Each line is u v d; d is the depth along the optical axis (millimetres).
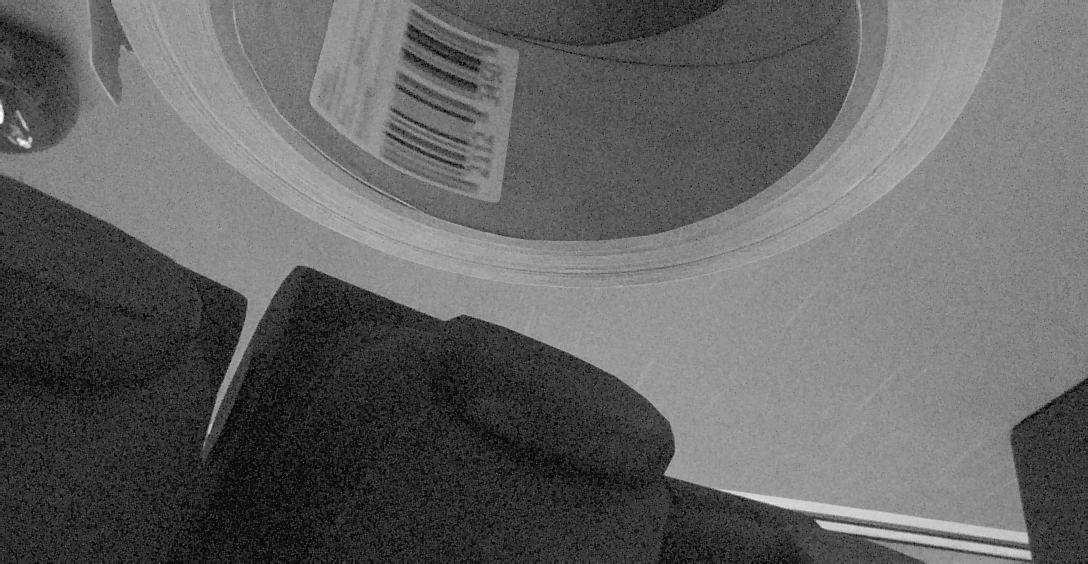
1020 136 208
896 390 306
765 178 157
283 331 56
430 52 183
